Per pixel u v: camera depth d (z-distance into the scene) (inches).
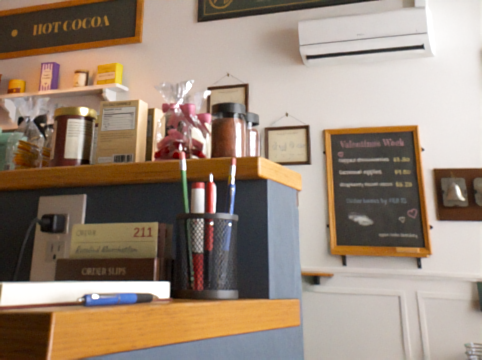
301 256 185.97
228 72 210.46
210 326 32.42
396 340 172.14
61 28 238.92
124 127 46.43
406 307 173.37
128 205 44.27
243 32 212.76
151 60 222.13
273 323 39.29
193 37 218.91
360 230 182.15
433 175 179.90
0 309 23.99
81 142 47.30
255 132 46.17
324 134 192.76
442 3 192.60
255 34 211.00
